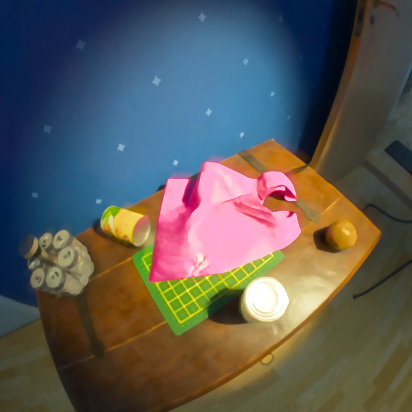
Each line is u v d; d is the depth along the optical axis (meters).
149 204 0.542
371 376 0.500
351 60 0.461
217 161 0.705
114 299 0.389
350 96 0.584
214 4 0.294
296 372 0.604
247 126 0.654
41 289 0.316
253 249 0.437
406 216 0.989
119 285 0.408
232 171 0.550
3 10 0.094
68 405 0.476
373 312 0.695
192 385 0.280
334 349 0.635
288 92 0.630
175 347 0.328
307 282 0.388
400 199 1.078
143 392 0.268
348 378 0.531
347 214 0.482
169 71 0.380
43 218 0.440
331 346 0.646
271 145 0.668
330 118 0.686
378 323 0.655
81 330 0.341
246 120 0.630
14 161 0.299
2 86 0.189
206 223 0.435
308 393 0.532
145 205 0.540
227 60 0.427
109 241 0.477
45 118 0.294
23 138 0.285
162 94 0.414
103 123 0.384
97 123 0.375
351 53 0.443
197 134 0.564
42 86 0.247
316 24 0.434
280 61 0.505
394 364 0.494
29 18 0.137
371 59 0.459
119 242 0.475
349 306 0.741
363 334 0.644
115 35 0.261
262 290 0.300
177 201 0.538
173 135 0.520
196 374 0.294
